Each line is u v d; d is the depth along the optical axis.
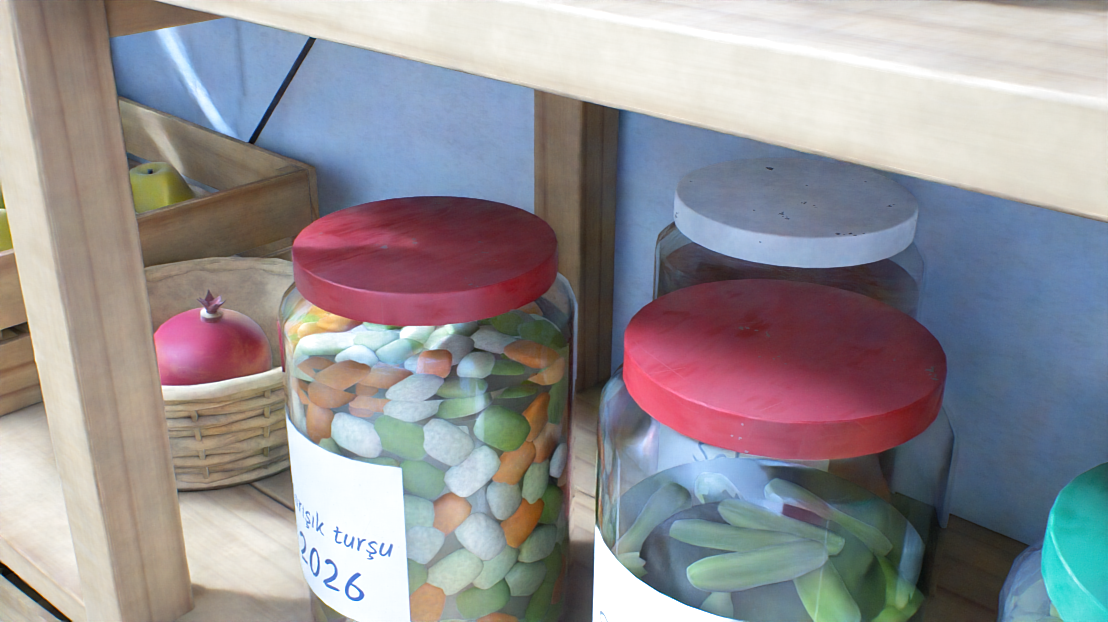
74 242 0.558
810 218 0.621
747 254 0.610
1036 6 0.311
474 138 0.972
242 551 0.727
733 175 0.683
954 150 0.251
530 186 0.947
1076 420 0.709
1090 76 0.245
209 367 0.798
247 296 0.921
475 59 0.336
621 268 0.911
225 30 1.153
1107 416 0.696
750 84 0.279
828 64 0.264
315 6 0.376
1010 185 0.246
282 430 0.785
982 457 0.758
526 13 0.318
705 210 0.631
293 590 0.694
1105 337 0.682
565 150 0.833
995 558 0.724
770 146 0.790
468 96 0.961
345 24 0.369
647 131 0.853
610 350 0.923
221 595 0.689
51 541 0.735
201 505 0.771
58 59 0.528
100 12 0.536
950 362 0.752
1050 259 0.689
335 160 1.103
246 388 0.741
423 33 0.347
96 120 0.549
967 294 0.730
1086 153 0.234
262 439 0.776
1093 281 0.677
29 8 0.512
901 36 0.279
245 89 1.162
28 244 0.568
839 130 0.268
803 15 0.300
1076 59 0.259
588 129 0.824
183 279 0.911
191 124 1.121
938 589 0.698
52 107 0.532
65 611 0.705
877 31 0.283
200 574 0.707
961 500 0.778
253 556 0.723
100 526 0.620
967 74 0.247
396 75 1.010
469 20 0.333
